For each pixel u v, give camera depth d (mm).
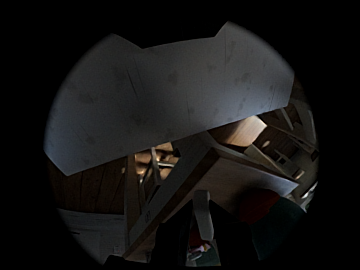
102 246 1207
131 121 170
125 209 669
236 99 197
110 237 1334
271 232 381
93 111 145
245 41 141
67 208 1227
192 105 182
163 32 109
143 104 160
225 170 216
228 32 129
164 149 1111
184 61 141
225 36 132
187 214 126
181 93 166
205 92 175
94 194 1212
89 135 162
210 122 212
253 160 429
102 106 145
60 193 1058
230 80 173
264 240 390
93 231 1223
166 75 146
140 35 105
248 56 156
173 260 78
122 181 1212
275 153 1828
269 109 234
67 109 132
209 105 190
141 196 1014
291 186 505
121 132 175
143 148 205
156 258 79
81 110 139
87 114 145
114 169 1084
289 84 207
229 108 205
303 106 235
